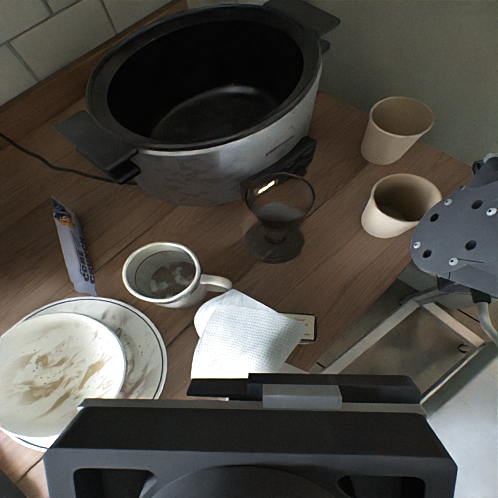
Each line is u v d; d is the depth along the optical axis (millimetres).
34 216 534
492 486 384
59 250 513
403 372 1277
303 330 224
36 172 563
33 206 540
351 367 1287
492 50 525
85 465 94
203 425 101
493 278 185
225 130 528
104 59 411
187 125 533
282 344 213
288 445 93
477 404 413
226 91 549
